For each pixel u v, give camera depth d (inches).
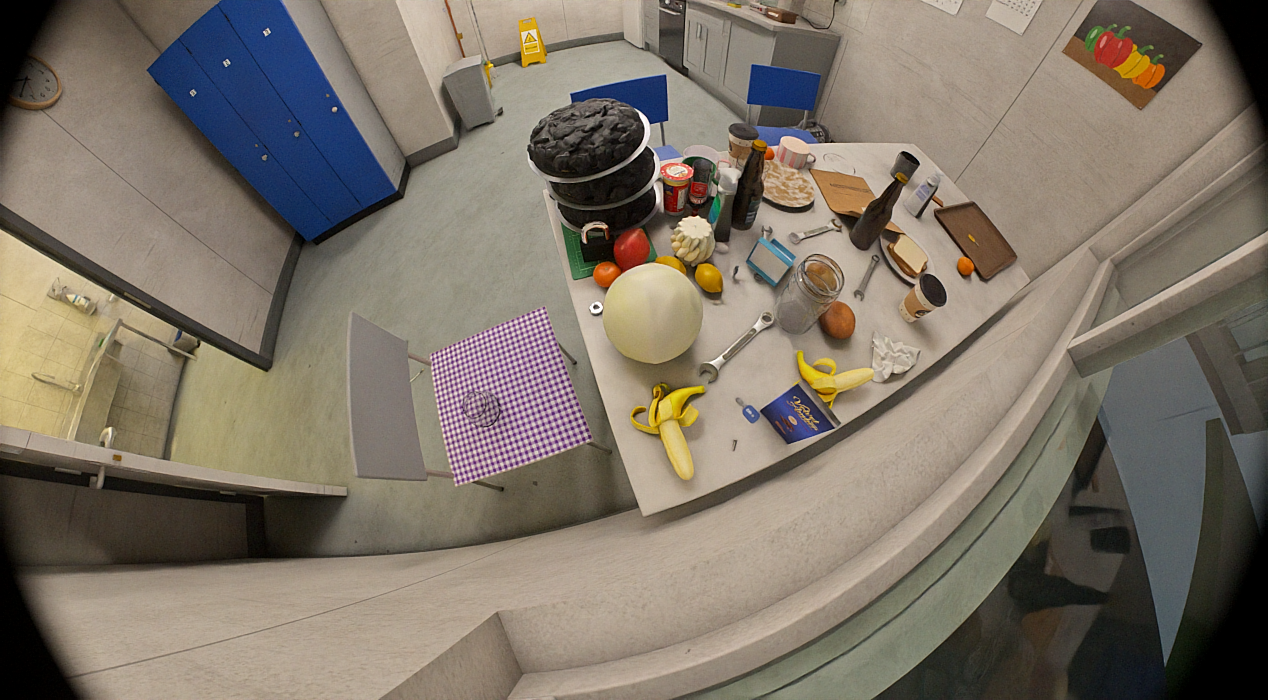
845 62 57.32
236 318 45.83
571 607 8.50
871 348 22.45
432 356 36.07
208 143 33.80
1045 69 16.90
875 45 46.32
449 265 65.25
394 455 22.42
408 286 63.53
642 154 23.41
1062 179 22.24
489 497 44.79
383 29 45.87
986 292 24.49
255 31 21.96
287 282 67.12
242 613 5.03
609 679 6.30
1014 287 24.74
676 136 82.85
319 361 56.01
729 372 22.28
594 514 43.78
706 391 21.77
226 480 20.05
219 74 22.62
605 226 23.63
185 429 45.45
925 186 26.26
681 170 25.40
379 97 61.05
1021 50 18.85
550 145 19.83
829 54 58.65
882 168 33.57
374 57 50.82
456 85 75.42
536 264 63.81
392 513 42.52
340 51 42.71
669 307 17.97
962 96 34.22
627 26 120.64
